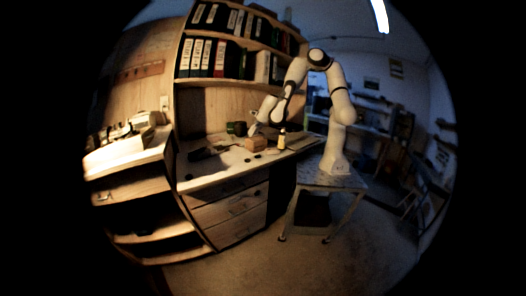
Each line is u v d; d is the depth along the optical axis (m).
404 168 1.293
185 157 0.521
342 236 0.751
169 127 0.533
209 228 0.463
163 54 0.408
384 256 0.333
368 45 1.141
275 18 0.617
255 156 0.576
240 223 0.616
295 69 0.517
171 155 0.435
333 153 0.584
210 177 0.404
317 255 0.620
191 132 0.819
